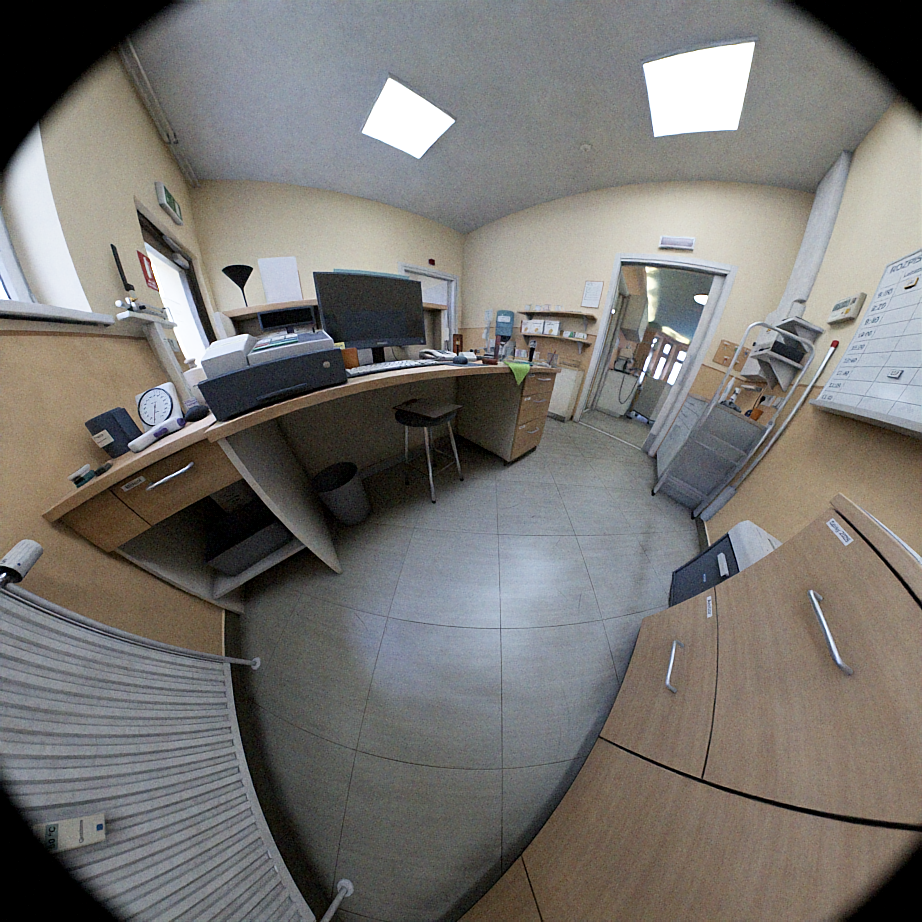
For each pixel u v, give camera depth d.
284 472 0.552
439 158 0.590
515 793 0.192
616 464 1.604
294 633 0.449
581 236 1.157
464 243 1.995
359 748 0.243
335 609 0.562
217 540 0.409
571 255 1.349
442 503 1.082
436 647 0.526
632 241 0.915
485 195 1.077
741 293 0.569
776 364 0.421
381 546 0.823
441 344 1.028
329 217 0.869
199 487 0.242
